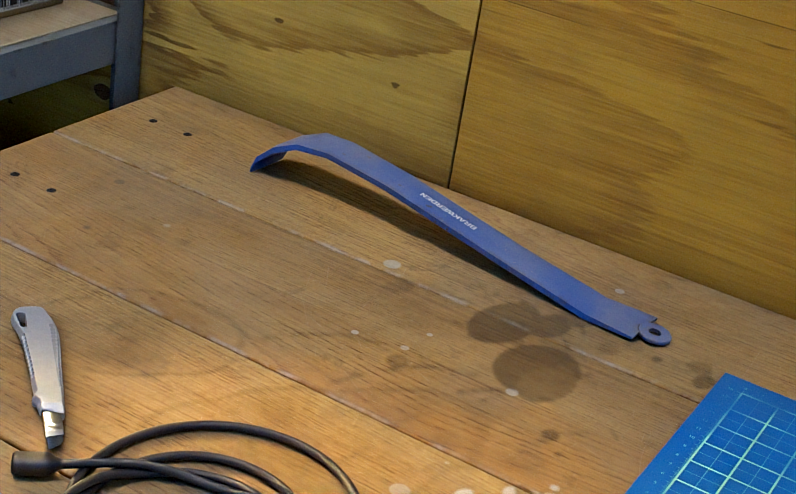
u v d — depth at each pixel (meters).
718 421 0.891
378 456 0.816
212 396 0.851
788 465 0.856
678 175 1.058
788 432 0.890
